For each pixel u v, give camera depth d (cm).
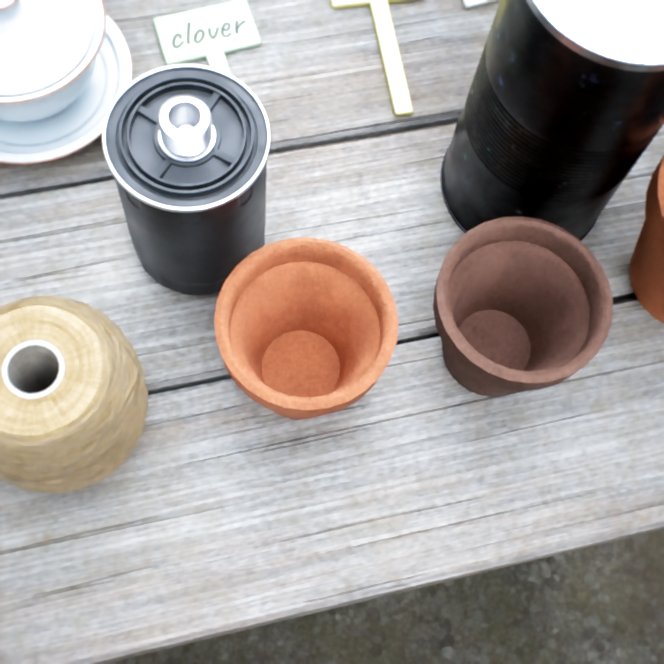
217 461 55.0
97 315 48.9
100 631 51.6
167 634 51.8
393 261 59.9
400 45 65.0
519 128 49.3
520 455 56.5
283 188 60.9
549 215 55.2
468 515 55.1
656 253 54.1
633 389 58.3
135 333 57.1
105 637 51.5
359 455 55.8
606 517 55.7
